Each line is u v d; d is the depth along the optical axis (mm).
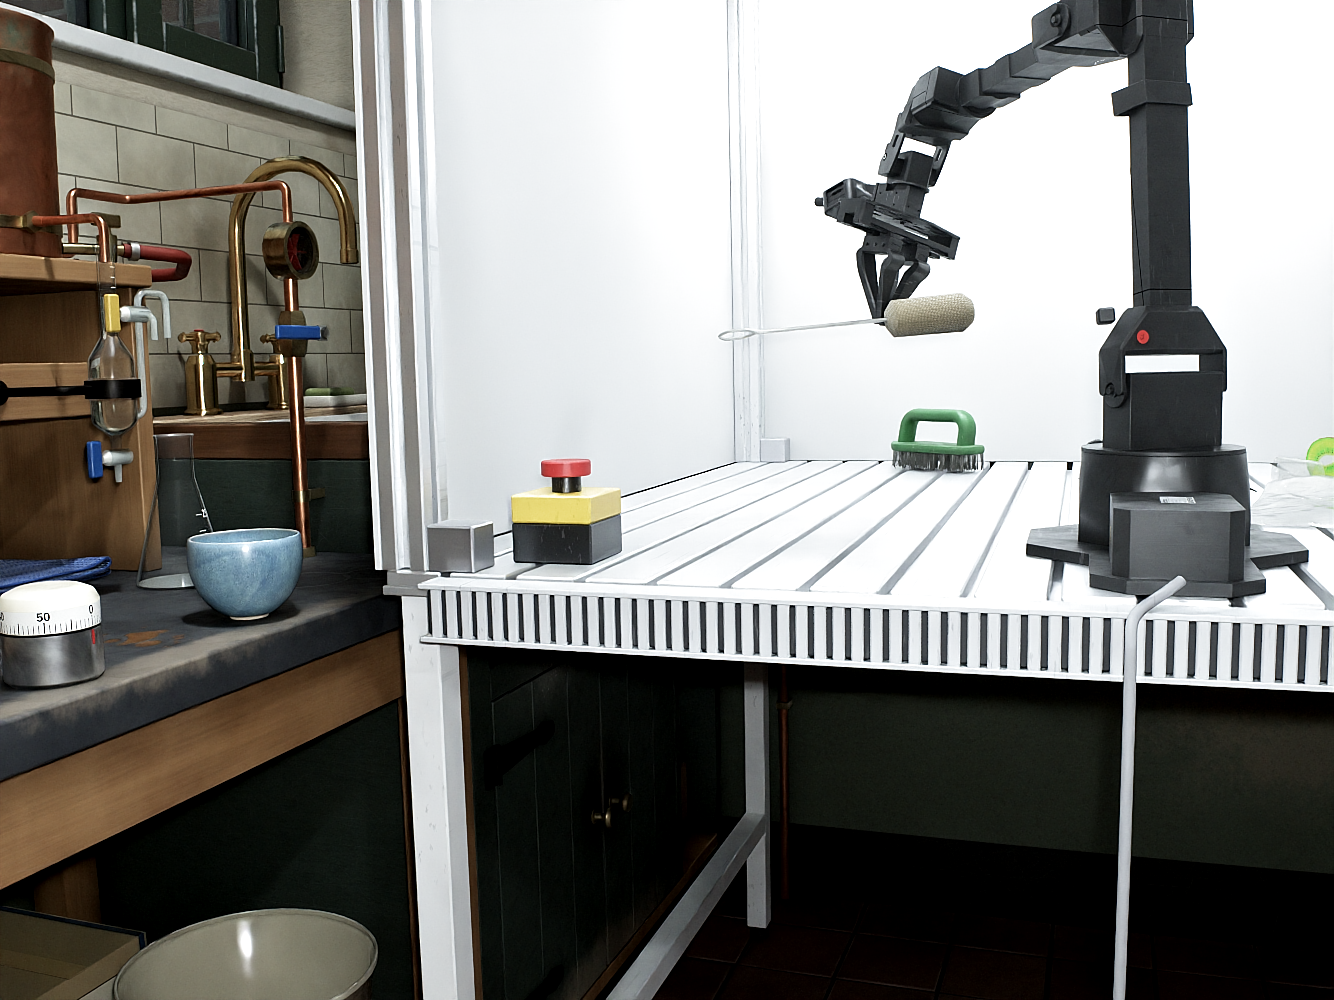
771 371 1915
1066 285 1761
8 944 1284
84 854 1476
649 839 1819
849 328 1869
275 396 1832
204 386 1663
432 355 943
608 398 1400
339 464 1313
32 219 1066
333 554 1308
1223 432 1714
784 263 1890
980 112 1168
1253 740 1870
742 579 876
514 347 1167
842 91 1833
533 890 1443
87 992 1233
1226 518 768
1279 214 1659
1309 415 1675
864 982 1837
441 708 958
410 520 936
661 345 1572
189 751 888
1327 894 1856
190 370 1659
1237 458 904
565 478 976
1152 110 919
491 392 1123
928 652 790
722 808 2181
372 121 910
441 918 979
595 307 1359
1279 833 1872
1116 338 930
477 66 1085
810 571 903
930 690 2033
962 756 2026
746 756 1954
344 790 1358
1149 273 926
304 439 1284
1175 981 1799
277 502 1346
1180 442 937
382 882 1355
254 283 1855
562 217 1269
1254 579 776
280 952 1272
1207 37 1663
